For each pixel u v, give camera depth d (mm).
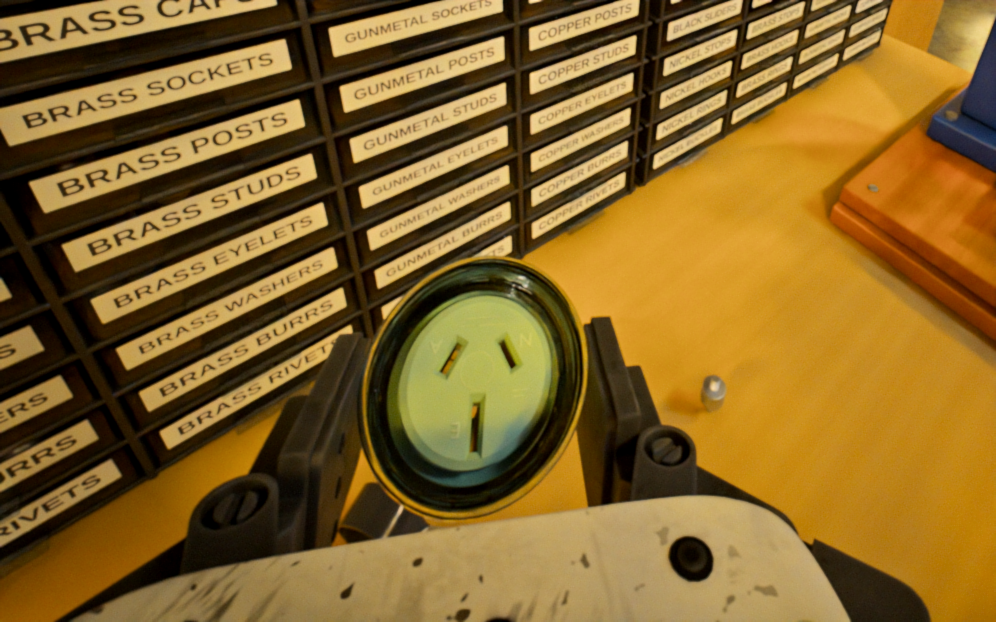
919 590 305
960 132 573
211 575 69
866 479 349
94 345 274
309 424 108
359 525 285
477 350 141
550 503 325
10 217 233
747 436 365
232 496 95
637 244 492
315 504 103
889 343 430
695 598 71
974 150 567
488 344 143
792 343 424
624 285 455
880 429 375
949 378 410
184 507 310
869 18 786
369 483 305
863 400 391
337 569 71
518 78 391
